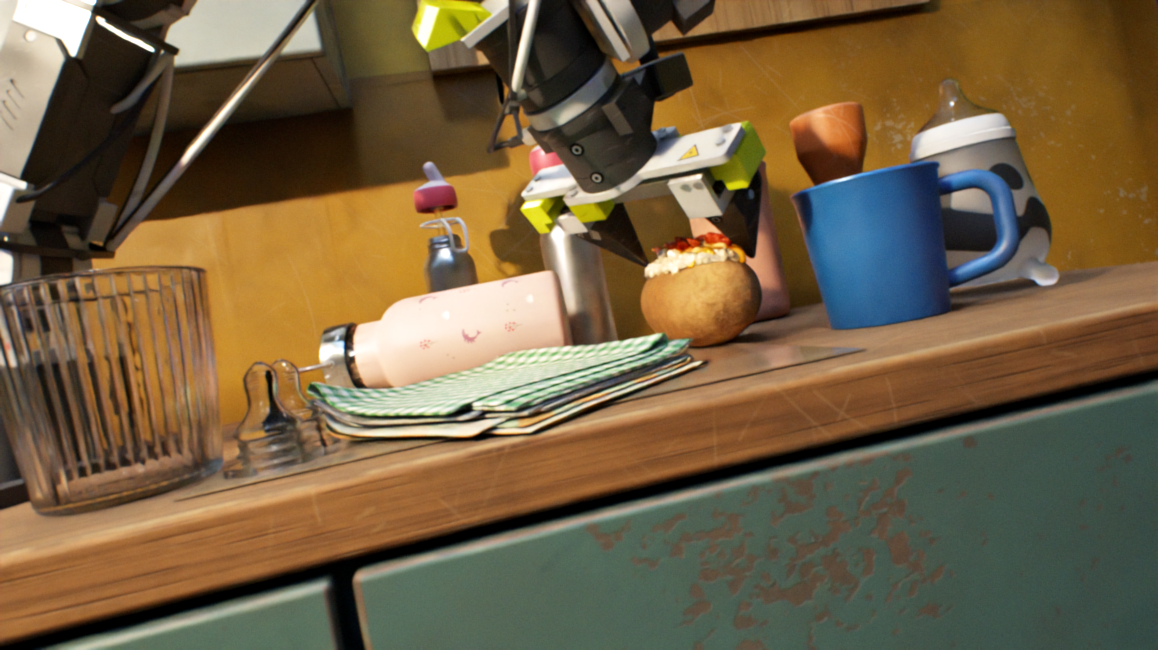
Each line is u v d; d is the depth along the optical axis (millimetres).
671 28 749
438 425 292
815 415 271
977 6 822
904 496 273
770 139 779
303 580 248
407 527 247
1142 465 288
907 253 399
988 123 478
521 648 249
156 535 235
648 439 261
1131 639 285
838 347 331
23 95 391
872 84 800
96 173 436
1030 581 279
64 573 231
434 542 481
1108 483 286
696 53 769
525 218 735
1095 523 284
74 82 398
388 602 242
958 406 281
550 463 255
